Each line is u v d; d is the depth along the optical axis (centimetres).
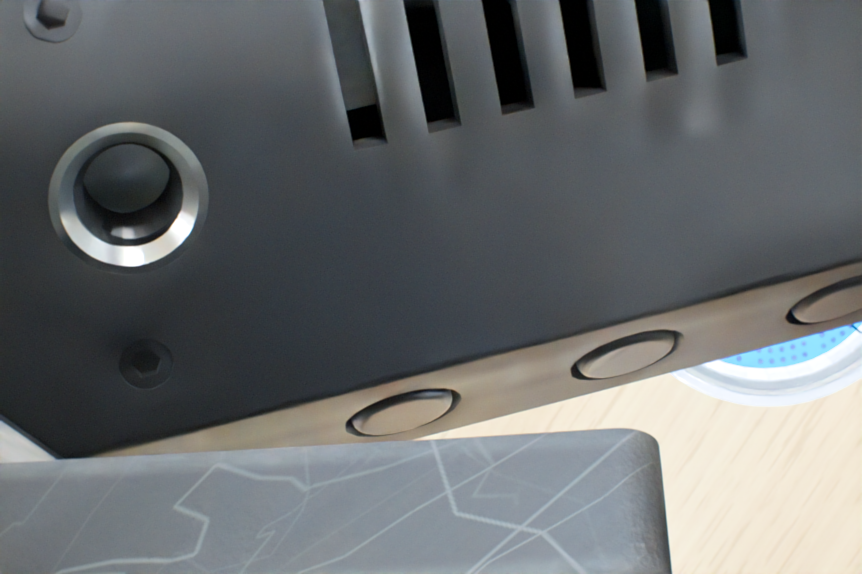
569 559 7.2
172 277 10.2
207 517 7.5
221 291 10.3
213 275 10.2
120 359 10.3
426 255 10.4
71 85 9.7
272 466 7.6
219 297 10.3
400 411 11.2
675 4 10.2
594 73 14.8
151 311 10.2
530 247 10.5
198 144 9.9
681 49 10.3
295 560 7.3
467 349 10.7
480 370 10.9
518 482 7.4
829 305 11.6
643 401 30.9
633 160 10.5
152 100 9.8
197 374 10.4
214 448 11.0
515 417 30.8
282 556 7.3
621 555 7.2
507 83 15.8
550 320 10.7
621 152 10.4
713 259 10.8
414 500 7.4
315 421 11.0
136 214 10.5
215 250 10.2
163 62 9.7
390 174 10.2
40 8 9.6
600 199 10.5
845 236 10.9
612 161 10.4
